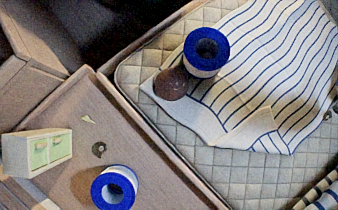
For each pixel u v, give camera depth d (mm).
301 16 552
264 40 538
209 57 533
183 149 528
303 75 543
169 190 529
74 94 531
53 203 512
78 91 532
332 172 501
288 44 545
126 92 535
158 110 529
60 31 892
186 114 523
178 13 604
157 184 528
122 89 537
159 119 529
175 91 491
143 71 532
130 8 1229
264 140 524
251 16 544
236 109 529
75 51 922
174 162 500
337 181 438
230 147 513
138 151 531
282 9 549
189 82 528
